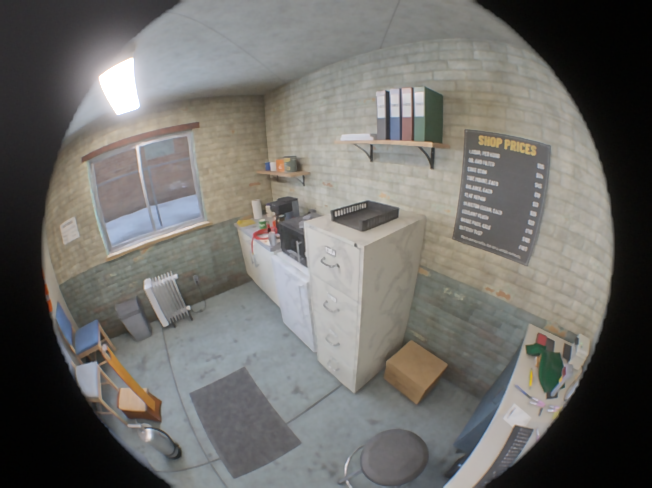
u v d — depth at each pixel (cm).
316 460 109.6
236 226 264.4
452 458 94.2
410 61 104.6
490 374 124.8
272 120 238.4
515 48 50.7
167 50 67.8
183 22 46.6
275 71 156.0
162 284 220.6
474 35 63.5
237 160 248.1
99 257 165.5
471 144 100.0
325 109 172.6
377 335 145.1
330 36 96.6
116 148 152.6
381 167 152.7
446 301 144.2
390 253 120.1
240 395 156.2
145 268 209.4
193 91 162.3
